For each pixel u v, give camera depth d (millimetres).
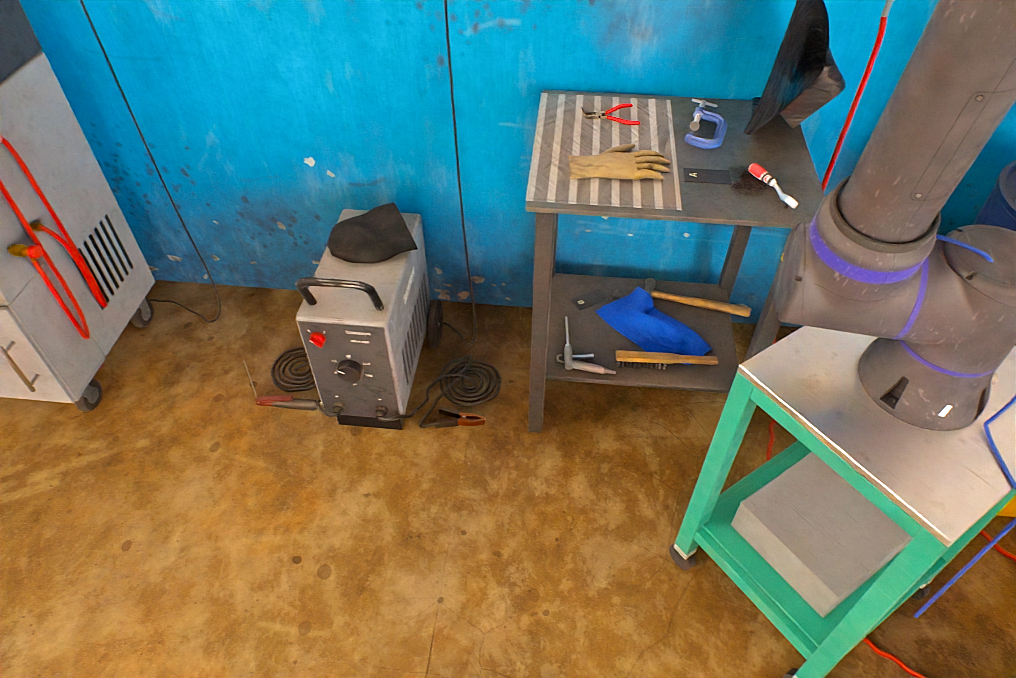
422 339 2161
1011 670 1609
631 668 1611
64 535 1835
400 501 1905
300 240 2306
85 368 1994
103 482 1944
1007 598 1724
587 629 1671
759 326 1682
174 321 2369
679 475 1961
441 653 1634
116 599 1720
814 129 1843
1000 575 1764
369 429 2067
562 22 1711
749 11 1648
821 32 1558
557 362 1933
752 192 1493
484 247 2247
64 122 1839
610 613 1698
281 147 2054
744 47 1709
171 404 2129
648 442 2036
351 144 2022
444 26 1748
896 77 1723
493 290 2378
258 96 1941
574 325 2030
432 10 1723
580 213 1454
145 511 1883
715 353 1956
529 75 1817
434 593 1731
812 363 1248
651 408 2121
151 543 1820
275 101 1947
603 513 1880
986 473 1094
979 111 752
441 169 2051
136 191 2229
